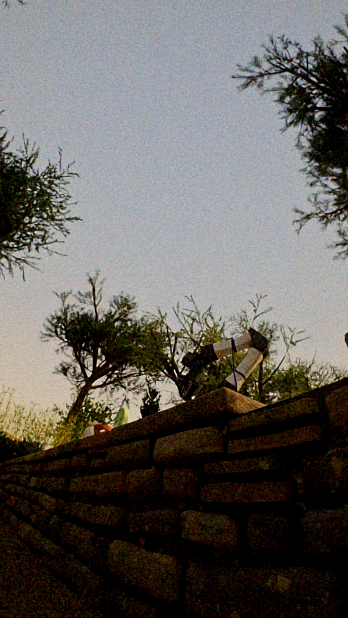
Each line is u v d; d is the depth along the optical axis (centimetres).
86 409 1980.4
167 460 75.9
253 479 54.2
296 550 38.7
